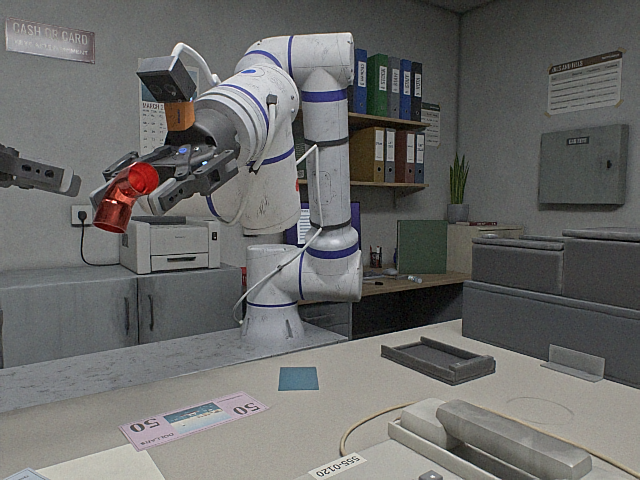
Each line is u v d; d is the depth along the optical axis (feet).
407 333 2.905
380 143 8.983
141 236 6.298
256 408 1.840
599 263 2.187
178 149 1.700
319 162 3.988
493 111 10.720
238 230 8.545
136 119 7.438
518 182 10.272
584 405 1.889
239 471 1.417
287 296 4.580
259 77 2.029
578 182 8.880
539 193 9.536
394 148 9.192
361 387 2.060
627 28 8.371
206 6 7.930
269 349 4.393
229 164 1.576
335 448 1.552
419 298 10.103
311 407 1.859
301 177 8.629
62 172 1.222
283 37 3.726
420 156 9.598
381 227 10.453
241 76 2.006
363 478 1.207
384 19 10.082
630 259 2.077
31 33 6.578
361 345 2.659
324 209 4.165
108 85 7.180
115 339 6.091
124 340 6.153
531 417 1.782
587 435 1.647
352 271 4.381
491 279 2.681
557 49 9.434
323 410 1.832
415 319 10.230
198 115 1.730
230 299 6.946
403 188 10.394
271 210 2.271
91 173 7.135
